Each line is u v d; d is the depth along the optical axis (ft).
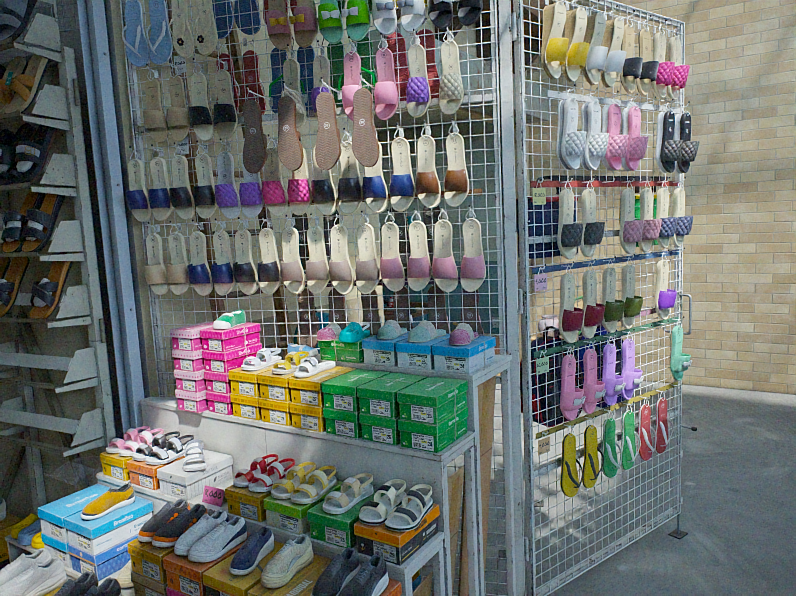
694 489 11.649
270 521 6.137
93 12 7.733
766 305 17.158
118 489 7.087
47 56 7.650
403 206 7.226
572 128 7.305
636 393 17.906
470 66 14.520
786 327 16.971
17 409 9.127
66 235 7.905
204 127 7.681
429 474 5.877
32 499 9.413
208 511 6.601
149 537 6.131
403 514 5.396
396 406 6.061
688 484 11.871
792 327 16.896
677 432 9.761
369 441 6.230
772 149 16.609
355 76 7.196
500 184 7.062
